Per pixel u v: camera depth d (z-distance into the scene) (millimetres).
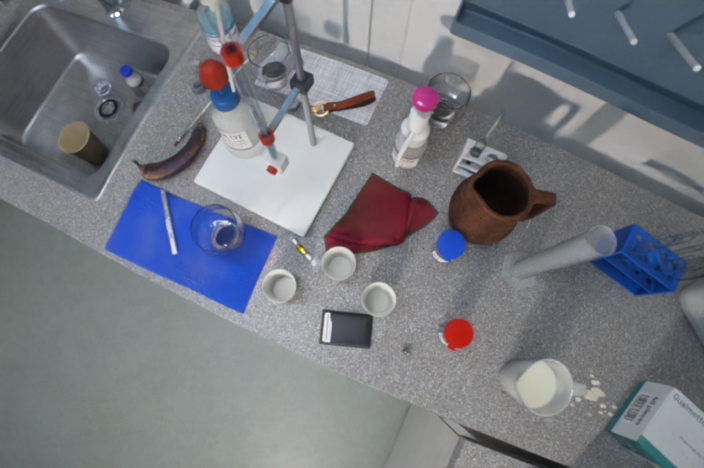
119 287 1666
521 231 789
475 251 780
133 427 1540
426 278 769
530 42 640
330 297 760
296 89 583
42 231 1719
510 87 797
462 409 716
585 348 739
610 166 875
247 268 768
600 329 747
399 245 782
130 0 861
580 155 894
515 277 769
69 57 1059
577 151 886
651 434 620
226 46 384
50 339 1613
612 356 735
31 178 812
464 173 810
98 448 1518
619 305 757
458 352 739
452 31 637
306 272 770
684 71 554
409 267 773
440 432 977
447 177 813
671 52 537
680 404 630
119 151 822
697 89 571
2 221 1729
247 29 387
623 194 808
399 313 754
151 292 1662
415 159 765
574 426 707
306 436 1543
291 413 1562
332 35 885
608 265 771
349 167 816
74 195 803
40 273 1676
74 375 1581
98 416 1546
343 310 755
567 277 769
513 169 637
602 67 630
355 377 729
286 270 710
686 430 621
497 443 808
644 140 744
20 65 940
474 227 677
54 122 1029
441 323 750
